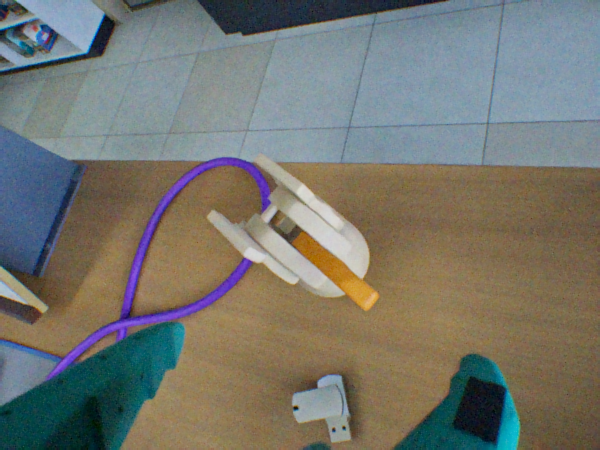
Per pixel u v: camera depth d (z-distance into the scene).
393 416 0.218
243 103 1.552
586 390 0.186
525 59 1.109
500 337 0.209
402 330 0.232
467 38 1.213
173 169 0.367
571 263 0.206
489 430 0.066
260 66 1.582
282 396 0.250
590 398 0.184
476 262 0.226
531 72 1.089
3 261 0.381
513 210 0.227
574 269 0.205
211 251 0.314
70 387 0.075
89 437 0.073
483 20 1.210
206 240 0.321
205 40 1.805
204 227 0.326
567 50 1.066
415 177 0.260
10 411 0.068
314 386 0.243
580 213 0.212
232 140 1.509
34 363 0.358
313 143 1.336
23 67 2.524
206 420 0.267
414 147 1.168
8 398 0.358
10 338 0.389
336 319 0.251
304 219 0.161
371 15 1.416
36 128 2.233
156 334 0.097
